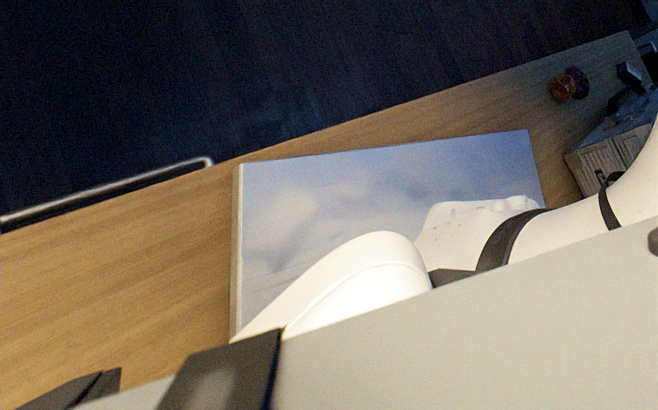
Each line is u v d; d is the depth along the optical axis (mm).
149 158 801
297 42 1122
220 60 962
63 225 235
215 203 291
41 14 768
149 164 797
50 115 725
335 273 70
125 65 829
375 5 1381
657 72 1147
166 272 259
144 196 265
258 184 303
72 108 749
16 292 215
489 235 336
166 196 273
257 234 290
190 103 885
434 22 1566
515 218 332
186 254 269
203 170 294
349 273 68
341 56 1207
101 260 241
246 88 980
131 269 248
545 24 2224
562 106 692
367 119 407
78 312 227
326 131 371
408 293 65
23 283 217
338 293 63
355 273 67
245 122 950
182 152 842
